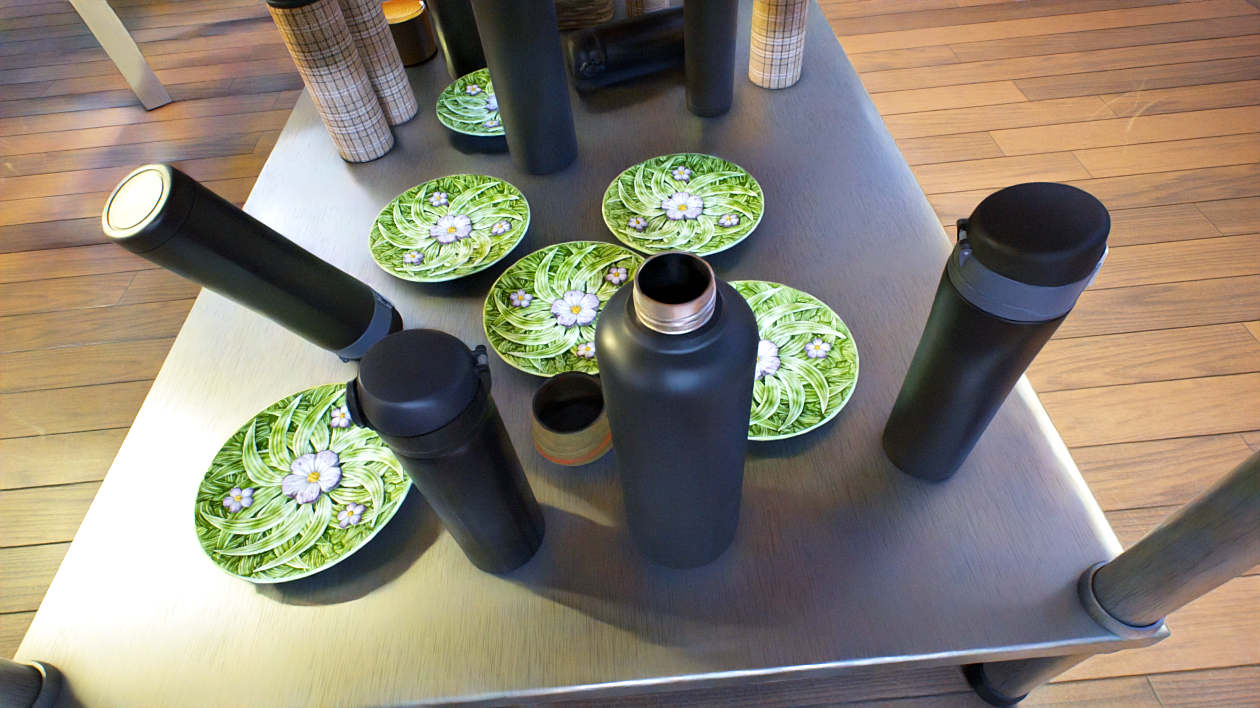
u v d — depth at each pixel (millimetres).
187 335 664
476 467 374
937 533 483
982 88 1308
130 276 1111
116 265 1132
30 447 895
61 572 508
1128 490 753
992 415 442
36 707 436
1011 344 372
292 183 823
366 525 499
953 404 429
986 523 485
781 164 782
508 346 604
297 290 515
